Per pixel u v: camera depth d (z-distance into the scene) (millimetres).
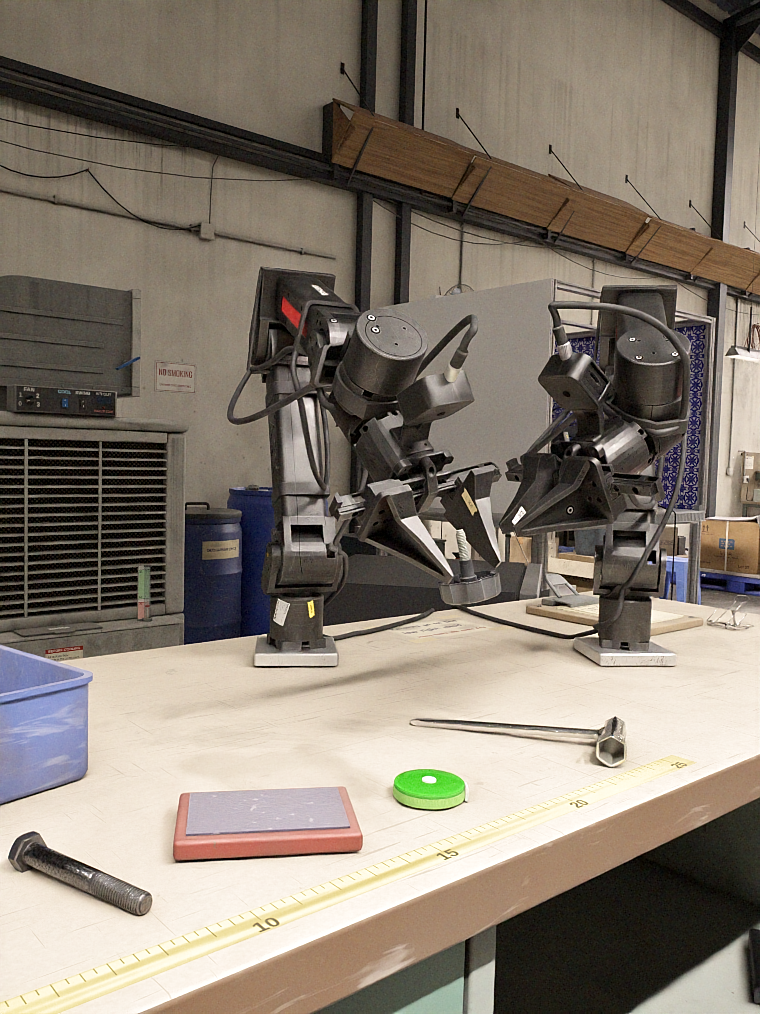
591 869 569
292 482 966
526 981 1125
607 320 1048
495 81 7538
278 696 841
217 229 5905
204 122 5663
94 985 380
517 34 7678
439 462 731
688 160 9551
